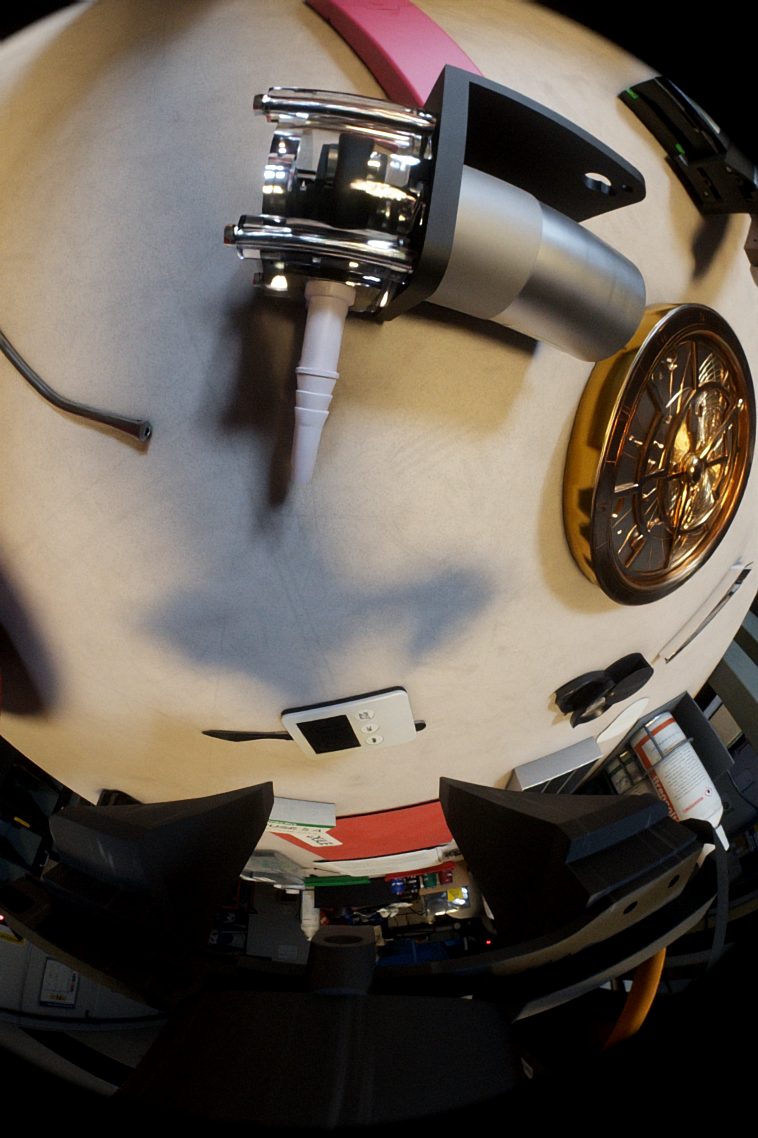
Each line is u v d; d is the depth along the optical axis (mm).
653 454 90
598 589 138
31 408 99
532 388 95
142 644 158
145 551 130
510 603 142
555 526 121
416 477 113
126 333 89
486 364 92
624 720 220
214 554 130
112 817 53
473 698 180
